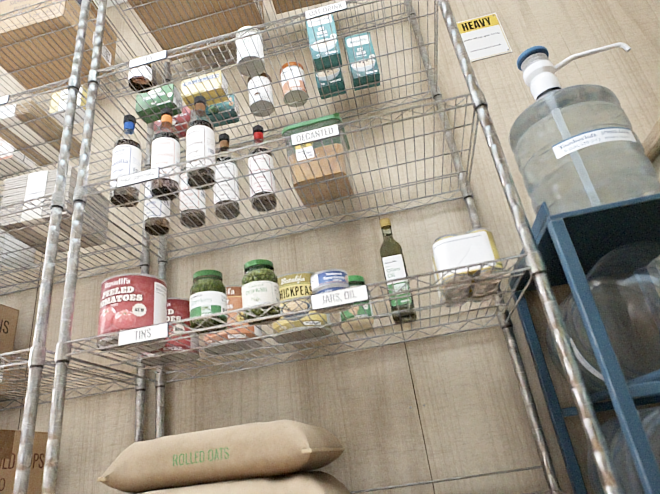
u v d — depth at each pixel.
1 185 1.788
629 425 0.727
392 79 1.700
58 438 0.943
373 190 1.382
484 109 1.032
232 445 0.936
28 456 0.939
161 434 1.320
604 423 1.137
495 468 1.148
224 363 1.379
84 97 1.411
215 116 1.604
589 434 0.750
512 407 1.194
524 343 1.249
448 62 1.678
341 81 1.534
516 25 1.682
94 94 1.332
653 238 1.042
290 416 1.301
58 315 1.595
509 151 1.486
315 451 0.911
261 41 1.346
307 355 1.360
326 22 1.487
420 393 1.255
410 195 1.497
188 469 0.947
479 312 1.307
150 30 1.727
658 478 0.692
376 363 1.310
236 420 1.328
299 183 1.316
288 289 1.212
